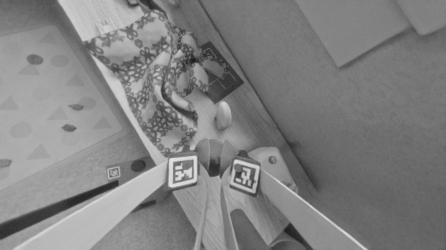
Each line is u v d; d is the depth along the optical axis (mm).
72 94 763
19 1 786
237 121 332
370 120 183
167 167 67
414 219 200
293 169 348
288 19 206
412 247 225
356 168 238
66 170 703
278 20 220
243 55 344
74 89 770
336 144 247
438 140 141
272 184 59
